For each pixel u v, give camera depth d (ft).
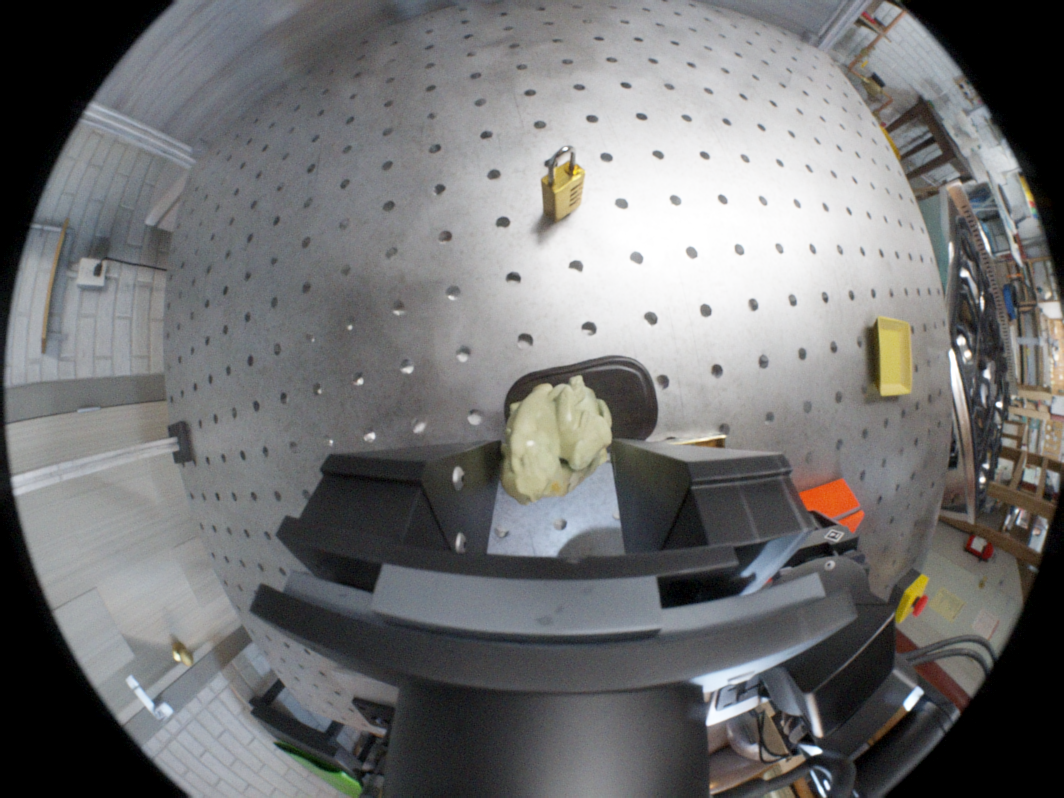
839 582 0.264
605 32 0.748
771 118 0.739
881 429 0.792
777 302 0.799
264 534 0.952
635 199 0.806
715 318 0.816
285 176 0.854
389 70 0.804
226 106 0.711
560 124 0.799
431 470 0.214
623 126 0.788
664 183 0.796
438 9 0.758
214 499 0.967
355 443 0.894
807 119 0.718
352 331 0.873
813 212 0.762
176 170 1.086
